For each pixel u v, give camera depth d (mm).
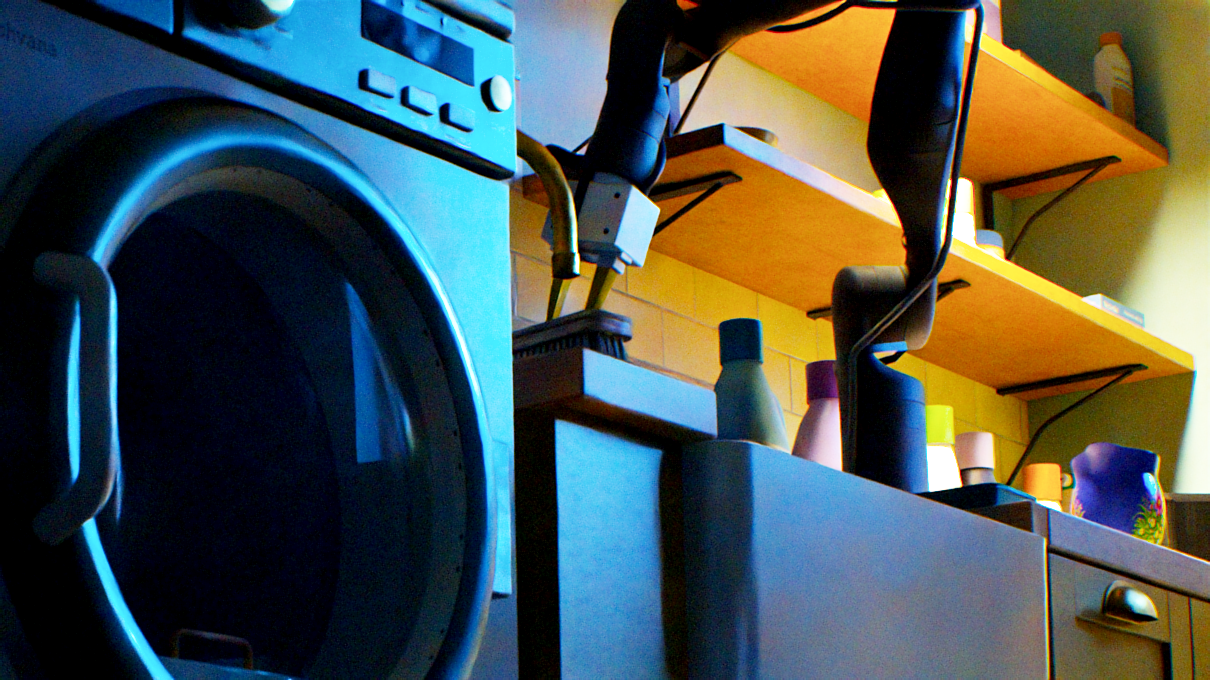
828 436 3060
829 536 2169
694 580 2081
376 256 1762
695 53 2810
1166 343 3725
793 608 2116
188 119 1625
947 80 2736
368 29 1827
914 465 2837
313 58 1780
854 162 3648
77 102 1618
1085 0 3970
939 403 3751
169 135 1607
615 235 2756
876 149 2785
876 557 2227
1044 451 3945
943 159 2775
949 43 2734
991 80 3516
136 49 1663
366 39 1825
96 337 1475
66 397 1515
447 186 1897
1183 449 3801
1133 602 2627
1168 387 3825
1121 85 3839
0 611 1539
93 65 1631
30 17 1594
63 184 1558
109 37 1645
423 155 1879
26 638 1552
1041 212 3883
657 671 2036
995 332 3591
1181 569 2773
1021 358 3726
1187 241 3827
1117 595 2629
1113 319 3590
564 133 3110
